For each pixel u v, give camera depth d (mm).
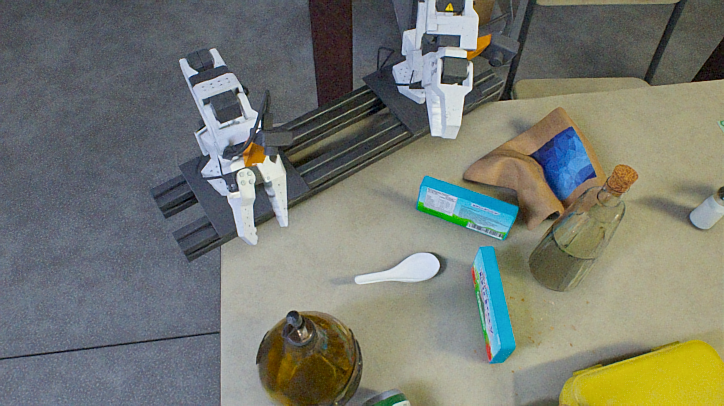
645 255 828
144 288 1603
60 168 1837
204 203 826
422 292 798
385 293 797
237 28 2205
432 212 857
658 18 2227
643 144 941
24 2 2301
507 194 888
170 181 855
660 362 667
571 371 736
